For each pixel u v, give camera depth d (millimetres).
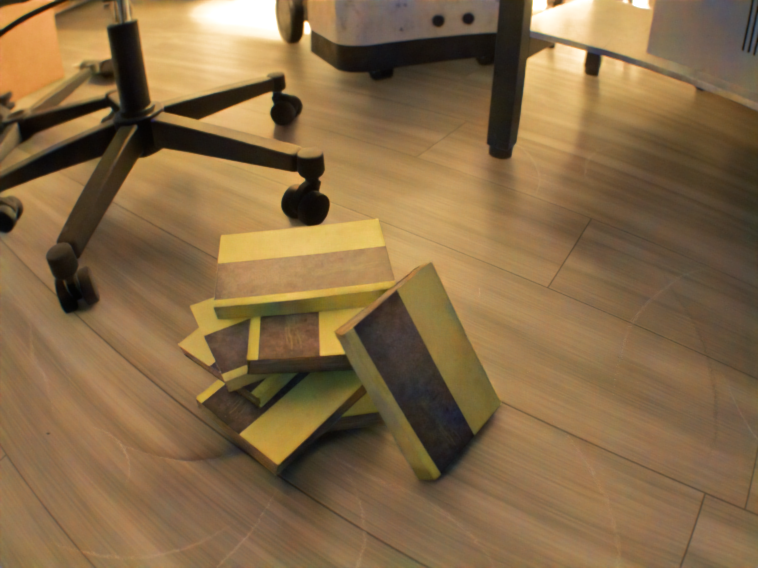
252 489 456
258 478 466
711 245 750
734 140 1075
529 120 1049
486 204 807
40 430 480
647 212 809
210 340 477
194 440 492
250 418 456
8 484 423
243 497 449
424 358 460
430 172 874
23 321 601
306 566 403
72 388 527
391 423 445
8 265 688
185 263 694
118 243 727
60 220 776
